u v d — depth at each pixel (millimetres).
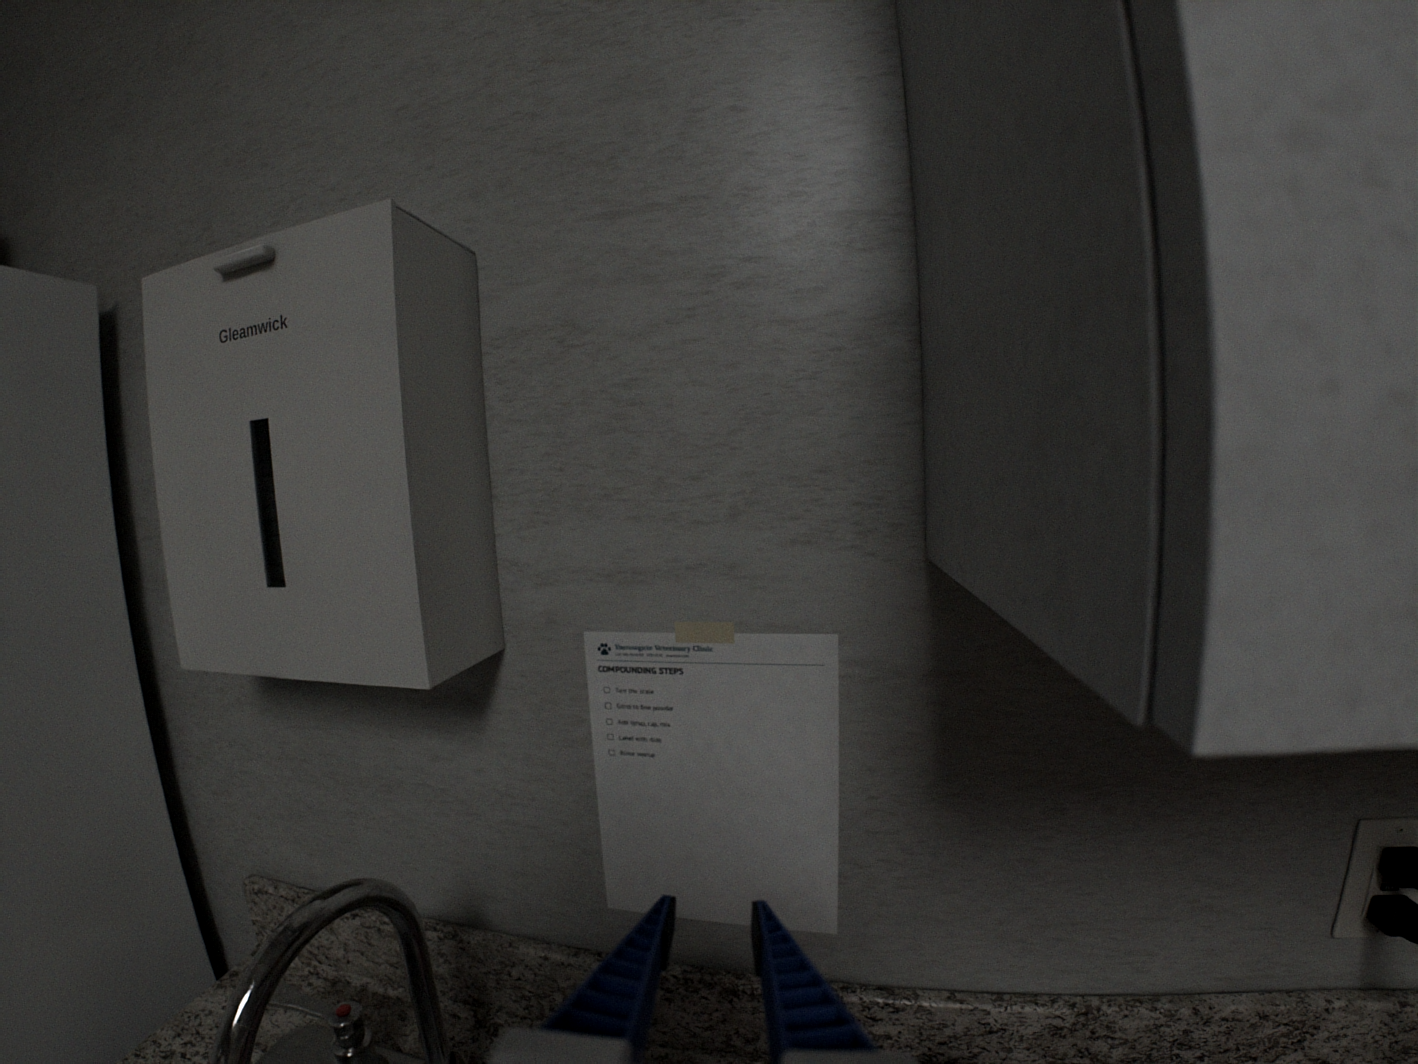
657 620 485
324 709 585
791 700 465
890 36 388
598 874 529
